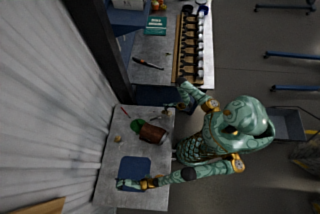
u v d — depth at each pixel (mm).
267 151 2120
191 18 1829
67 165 753
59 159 702
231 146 831
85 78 882
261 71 2648
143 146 1250
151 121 1334
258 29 3047
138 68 1552
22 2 474
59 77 658
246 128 566
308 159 1808
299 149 2048
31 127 553
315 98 2456
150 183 884
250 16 3192
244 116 555
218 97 2439
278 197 1903
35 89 541
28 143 547
